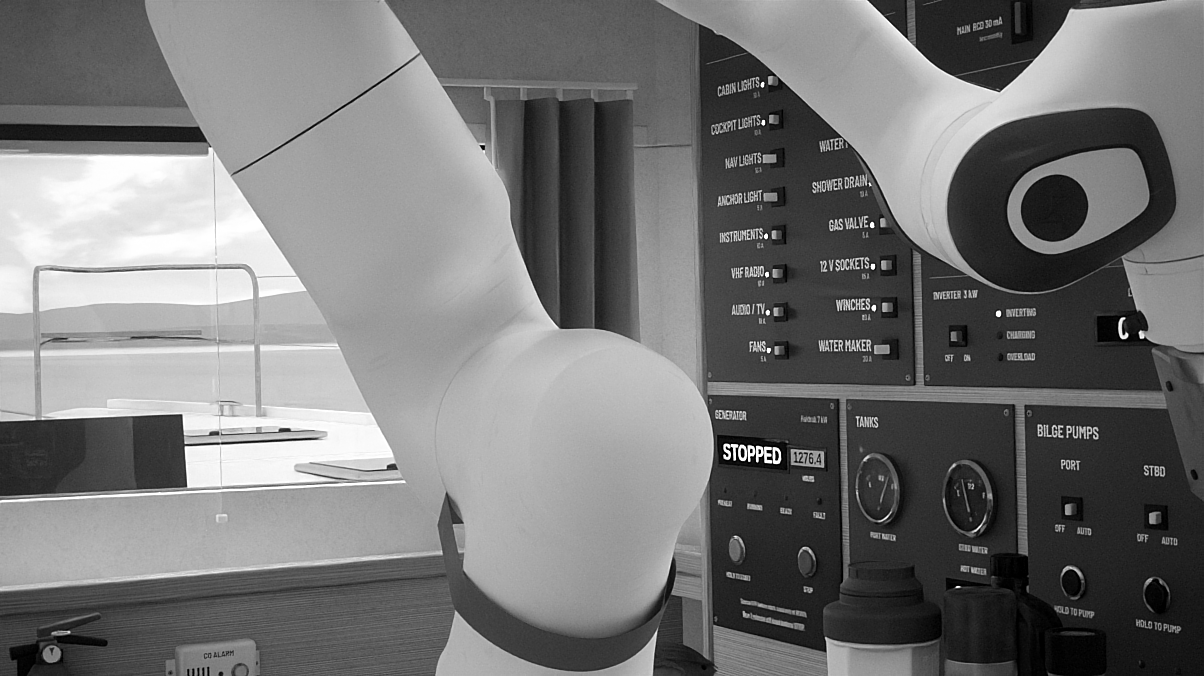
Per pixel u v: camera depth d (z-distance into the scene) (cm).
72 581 246.7
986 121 89.4
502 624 85.9
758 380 204.1
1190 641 148.5
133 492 263.7
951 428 174.6
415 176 84.6
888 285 182.8
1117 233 87.7
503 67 280.9
